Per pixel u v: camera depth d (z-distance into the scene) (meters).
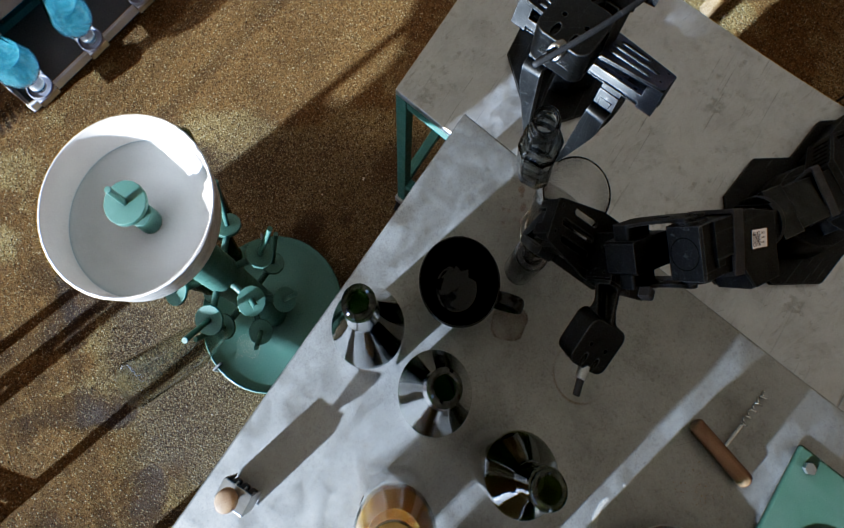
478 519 0.738
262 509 0.735
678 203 1.031
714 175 1.043
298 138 1.712
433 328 0.785
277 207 1.668
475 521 0.737
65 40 1.731
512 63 1.070
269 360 1.546
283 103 1.733
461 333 0.784
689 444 0.762
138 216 0.733
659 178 1.040
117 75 1.738
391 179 1.693
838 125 1.007
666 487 0.751
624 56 0.495
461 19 1.095
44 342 1.579
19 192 1.660
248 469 0.744
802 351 0.984
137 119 0.772
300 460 0.747
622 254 0.529
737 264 0.500
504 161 0.835
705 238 0.483
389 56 1.771
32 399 1.550
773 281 0.997
